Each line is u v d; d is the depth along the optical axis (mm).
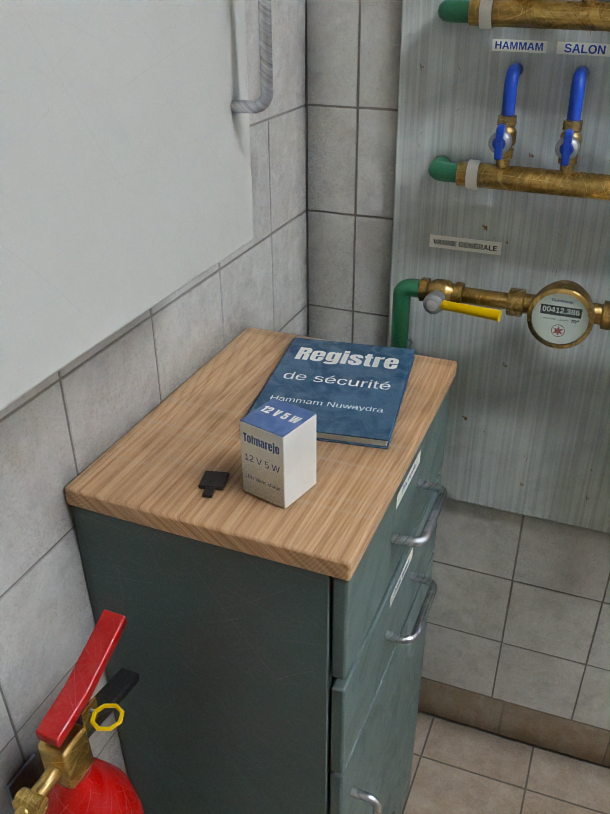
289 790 806
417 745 1485
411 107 1002
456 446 1217
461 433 1203
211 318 921
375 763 938
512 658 1395
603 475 1144
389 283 1145
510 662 1401
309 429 670
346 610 651
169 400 847
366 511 673
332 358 910
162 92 515
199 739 825
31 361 443
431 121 1001
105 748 865
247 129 640
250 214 675
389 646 874
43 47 404
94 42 441
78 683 660
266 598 677
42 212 429
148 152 514
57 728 631
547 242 1017
